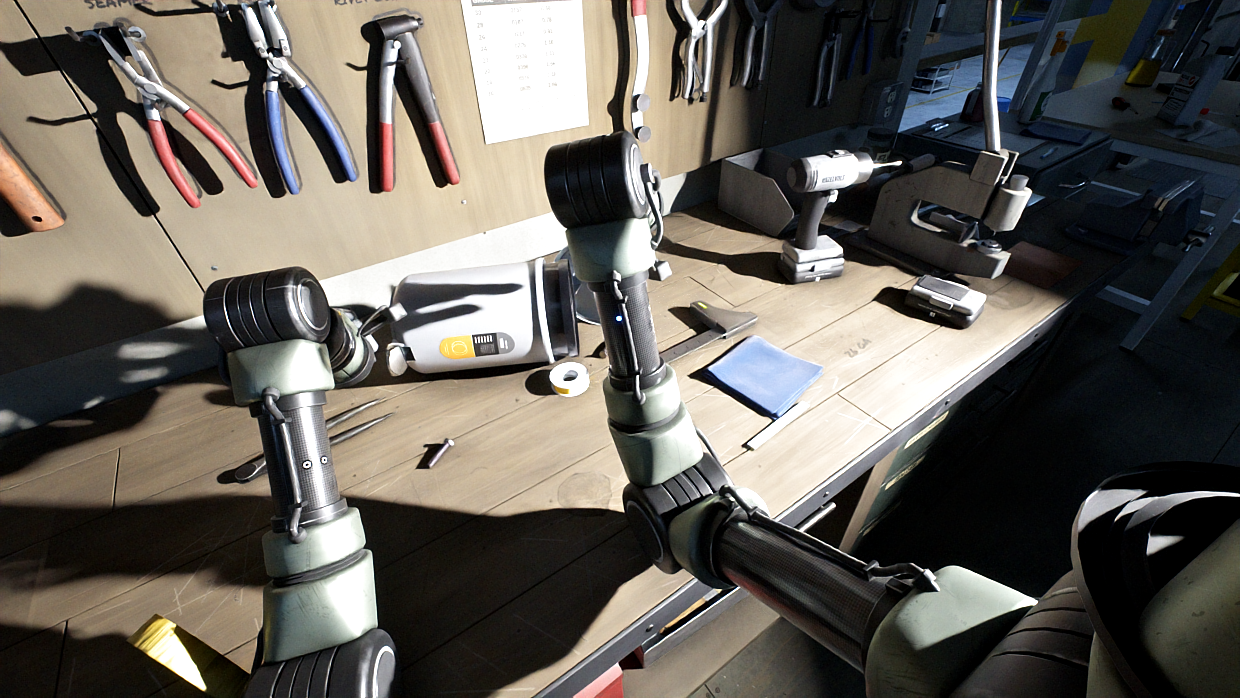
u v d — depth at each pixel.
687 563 0.460
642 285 0.472
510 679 0.496
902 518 1.431
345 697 0.391
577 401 0.788
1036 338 0.950
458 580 0.574
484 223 1.010
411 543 0.610
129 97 0.648
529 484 0.671
